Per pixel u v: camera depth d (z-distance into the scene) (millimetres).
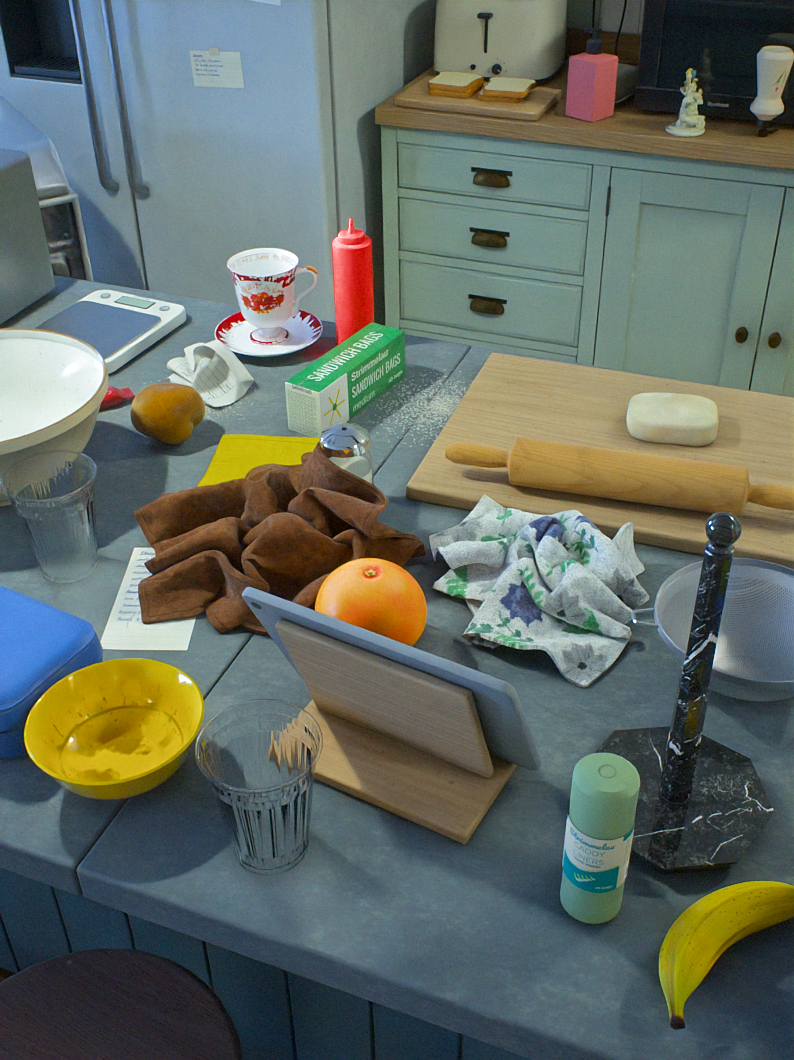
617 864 854
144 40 2598
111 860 954
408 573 1139
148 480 1414
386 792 994
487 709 919
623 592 1187
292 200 2682
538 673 1129
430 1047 1468
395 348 1571
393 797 989
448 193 2758
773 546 1257
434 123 2636
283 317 1656
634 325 2769
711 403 1451
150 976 1171
